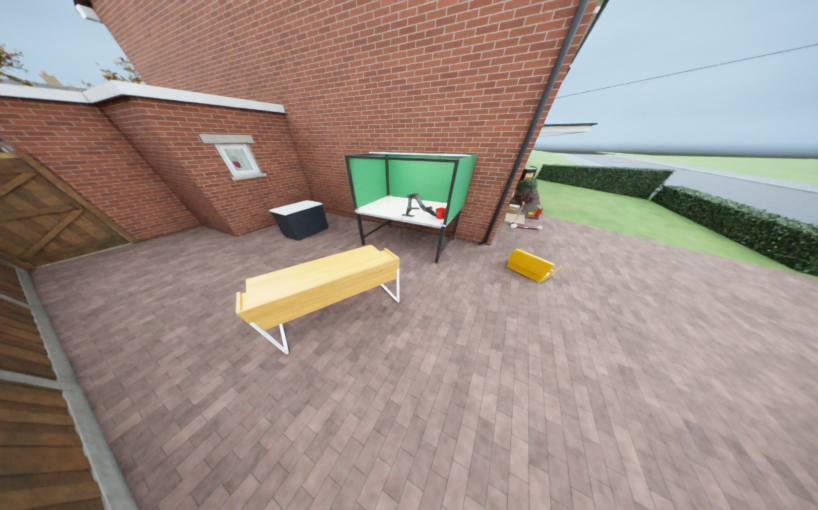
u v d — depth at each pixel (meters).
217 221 3.700
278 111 3.540
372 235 3.820
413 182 3.302
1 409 0.996
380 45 2.382
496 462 1.127
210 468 1.104
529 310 2.138
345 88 2.885
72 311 2.113
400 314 2.085
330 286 1.470
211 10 3.049
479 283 2.541
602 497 1.017
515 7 1.772
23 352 1.427
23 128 2.439
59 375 1.432
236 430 1.249
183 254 3.171
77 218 2.964
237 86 3.761
